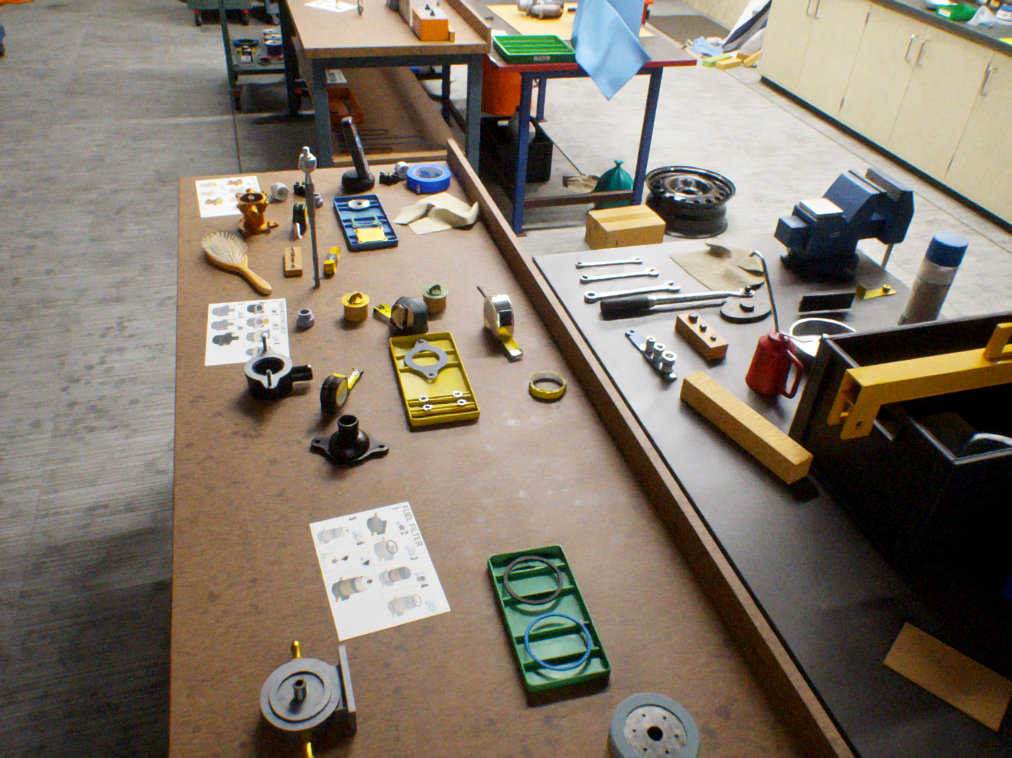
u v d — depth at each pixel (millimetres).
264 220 1928
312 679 979
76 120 4740
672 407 1481
